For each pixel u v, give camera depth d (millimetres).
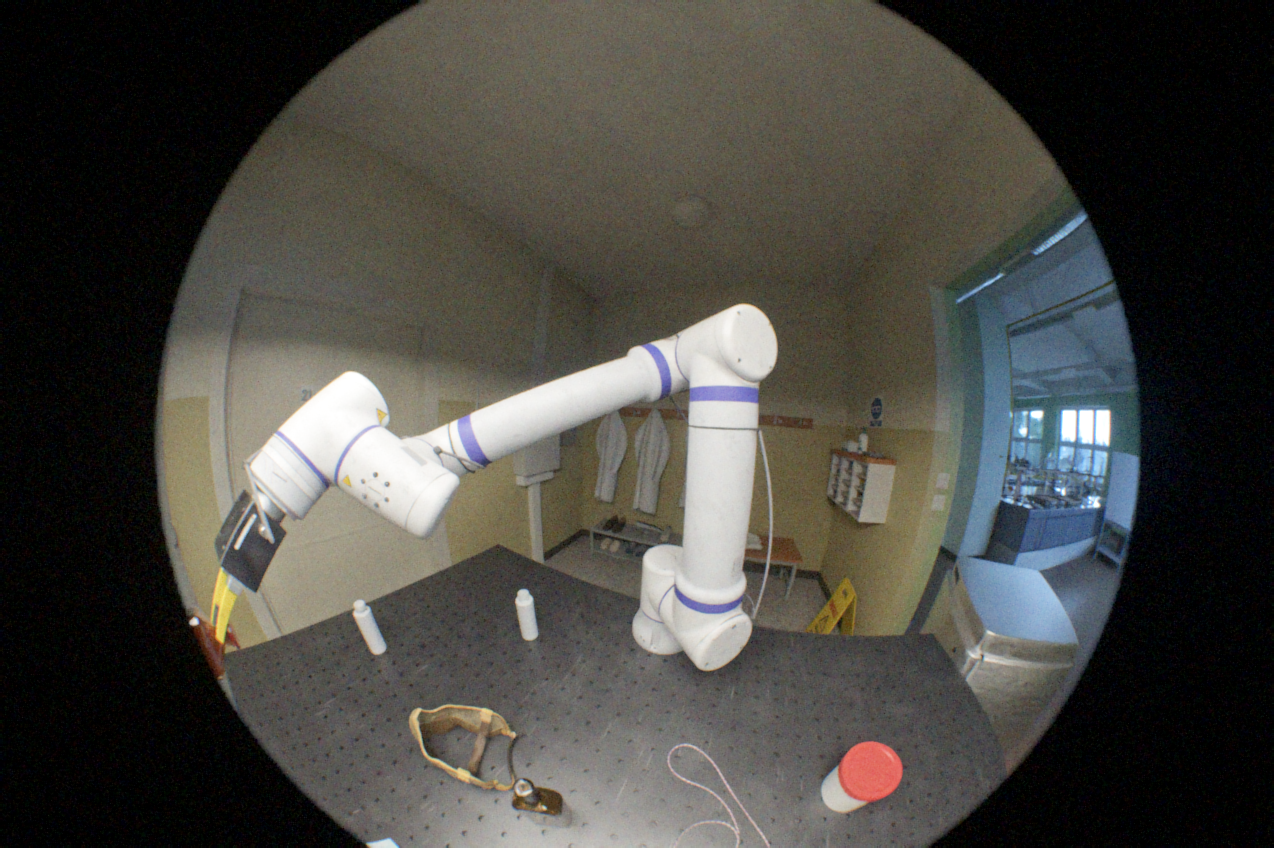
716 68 387
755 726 350
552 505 2450
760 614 1709
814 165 775
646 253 1868
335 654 262
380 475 203
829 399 2020
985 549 1599
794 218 1218
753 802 177
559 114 625
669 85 498
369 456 198
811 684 434
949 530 2053
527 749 275
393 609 518
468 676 408
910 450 1051
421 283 1026
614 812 175
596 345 2792
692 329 445
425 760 165
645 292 2552
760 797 185
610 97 561
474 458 372
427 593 647
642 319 2585
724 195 1154
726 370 385
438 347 1218
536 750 278
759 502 2299
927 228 650
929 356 872
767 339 388
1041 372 1498
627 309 2636
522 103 522
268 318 344
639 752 306
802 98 428
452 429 357
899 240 917
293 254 329
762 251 1651
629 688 469
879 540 1236
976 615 353
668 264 2018
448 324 1258
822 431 2062
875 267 1270
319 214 357
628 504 2775
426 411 1203
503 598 734
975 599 412
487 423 374
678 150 866
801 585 2044
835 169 750
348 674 240
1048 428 2277
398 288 909
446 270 1148
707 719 383
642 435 2513
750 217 1307
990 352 1512
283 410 507
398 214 746
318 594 589
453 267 1186
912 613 882
